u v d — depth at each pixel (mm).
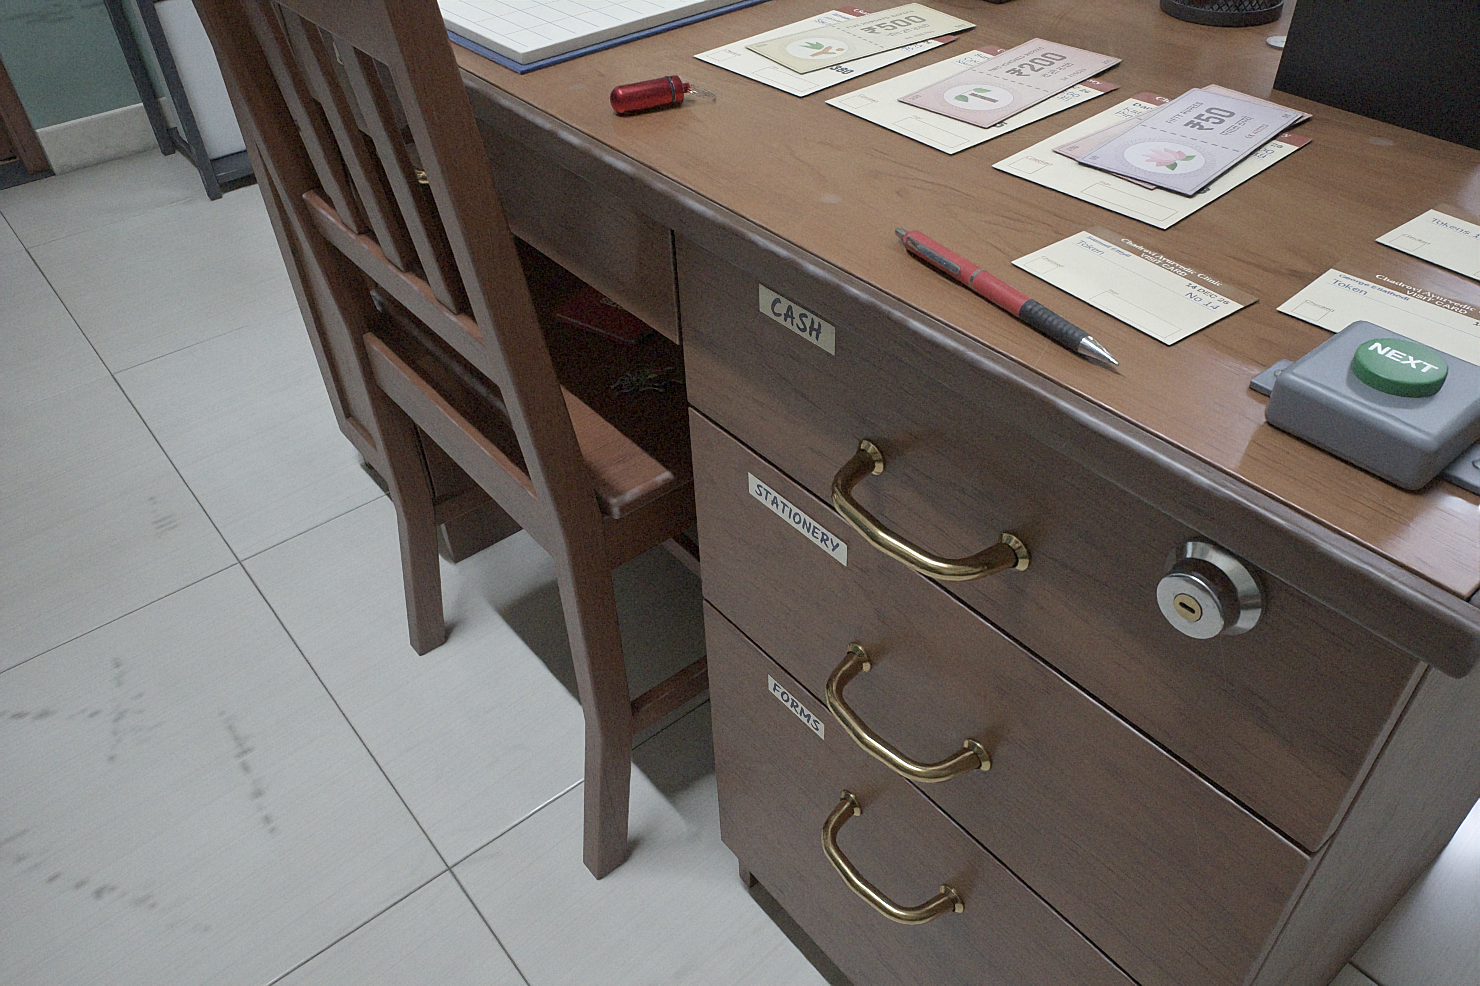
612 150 633
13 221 2323
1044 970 675
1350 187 567
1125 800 541
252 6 796
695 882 1114
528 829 1167
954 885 718
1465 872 1096
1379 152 598
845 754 761
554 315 1056
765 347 618
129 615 1428
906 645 637
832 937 930
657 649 1354
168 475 1649
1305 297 484
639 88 665
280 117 939
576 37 750
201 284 2091
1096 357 449
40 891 1130
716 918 1084
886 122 647
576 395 956
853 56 729
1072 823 584
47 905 1118
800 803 860
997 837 650
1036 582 522
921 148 621
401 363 1044
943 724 643
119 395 1815
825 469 624
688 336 680
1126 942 593
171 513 1582
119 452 1696
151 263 2162
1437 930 1052
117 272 2138
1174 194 564
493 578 1458
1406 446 377
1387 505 382
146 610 1434
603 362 995
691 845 1147
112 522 1570
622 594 1428
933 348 477
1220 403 430
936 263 512
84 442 1718
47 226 2300
